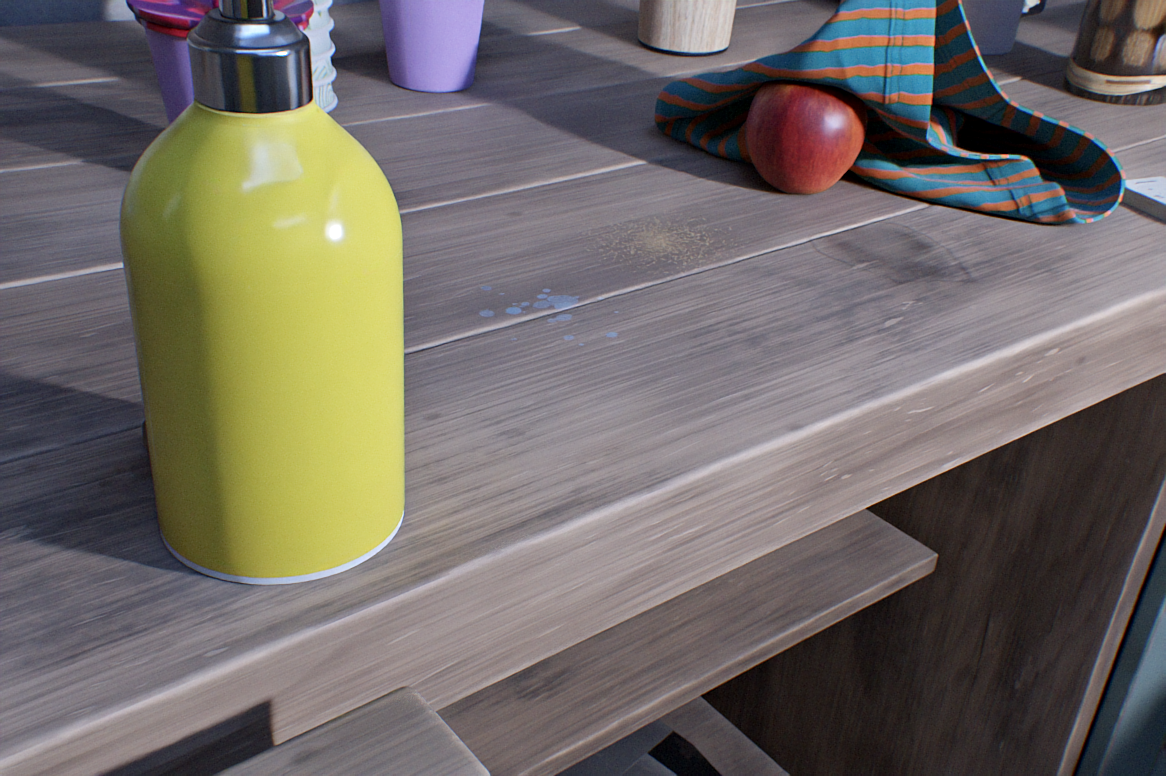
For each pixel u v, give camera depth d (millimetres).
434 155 748
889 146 771
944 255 660
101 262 585
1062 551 986
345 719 344
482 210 677
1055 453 965
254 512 375
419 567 402
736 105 793
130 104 786
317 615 379
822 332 572
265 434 361
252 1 331
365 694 401
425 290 584
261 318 342
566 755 861
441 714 879
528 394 505
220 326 343
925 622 1120
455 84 858
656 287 604
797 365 542
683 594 1012
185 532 388
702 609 997
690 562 484
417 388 503
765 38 1049
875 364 547
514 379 515
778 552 1070
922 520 1089
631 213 688
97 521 414
